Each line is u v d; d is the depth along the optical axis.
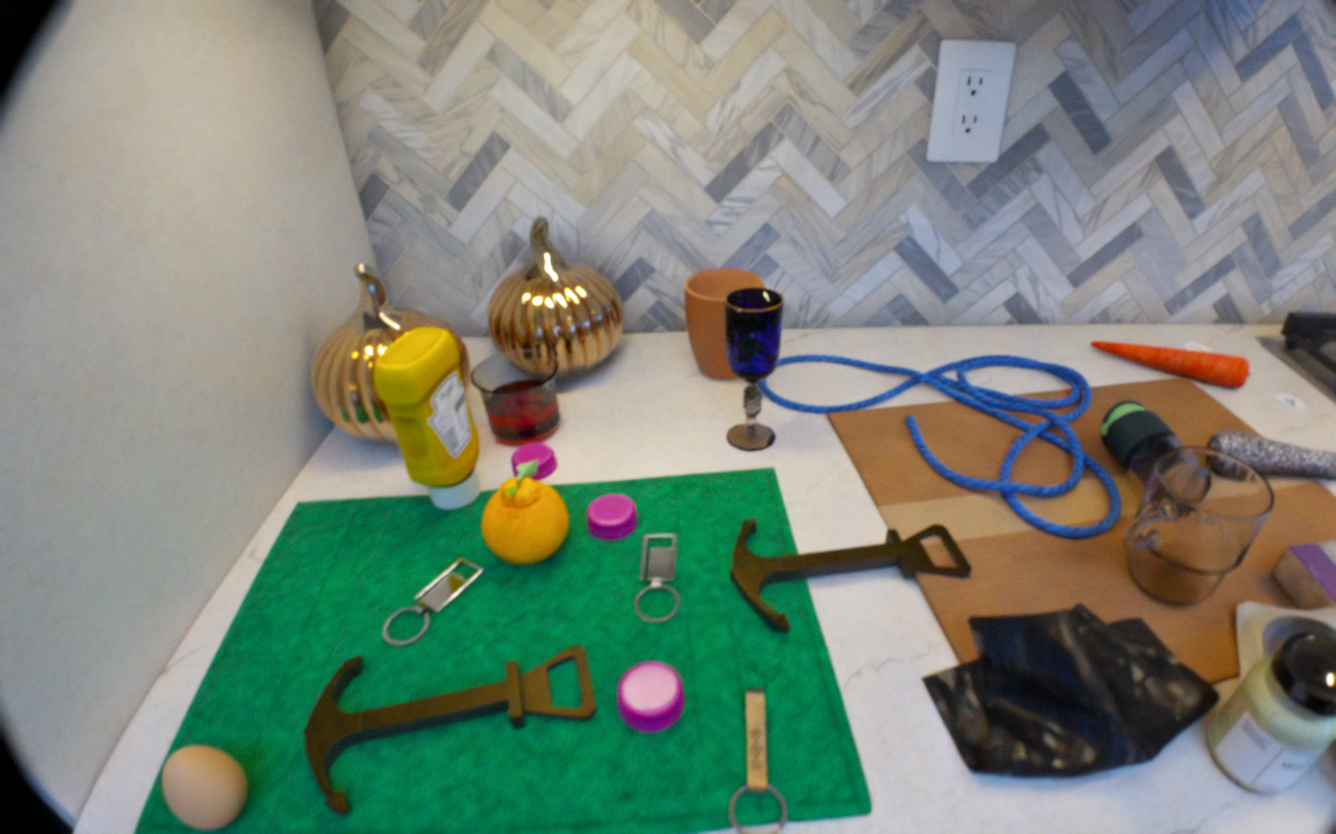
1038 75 0.650
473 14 0.620
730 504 0.546
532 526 0.466
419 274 0.776
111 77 0.374
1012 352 0.757
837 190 0.722
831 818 0.338
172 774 0.300
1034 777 0.341
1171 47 0.626
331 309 0.670
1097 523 0.503
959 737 0.372
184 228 0.457
